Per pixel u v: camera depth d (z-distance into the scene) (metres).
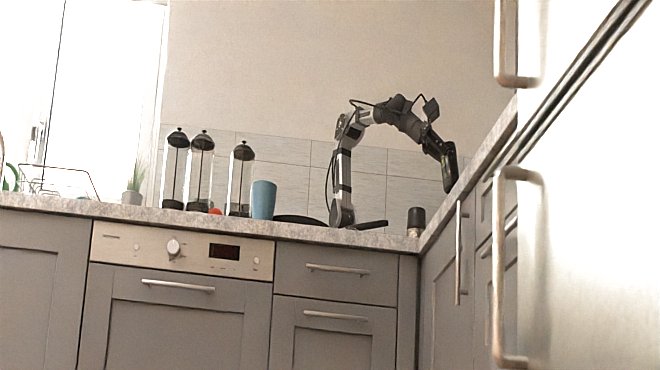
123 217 2.356
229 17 3.162
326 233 2.346
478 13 3.165
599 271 0.931
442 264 2.103
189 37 3.145
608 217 0.917
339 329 2.311
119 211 2.360
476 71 3.115
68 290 2.331
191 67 3.119
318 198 3.004
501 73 1.233
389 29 3.151
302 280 2.340
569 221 1.030
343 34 3.147
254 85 3.104
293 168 3.028
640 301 0.828
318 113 3.081
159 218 2.355
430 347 2.173
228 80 3.108
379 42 3.140
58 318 2.314
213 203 2.992
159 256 2.352
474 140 3.058
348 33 3.148
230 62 3.123
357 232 2.347
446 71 3.115
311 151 3.042
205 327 2.320
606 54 0.962
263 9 3.169
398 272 2.358
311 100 3.091
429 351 2.182
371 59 3.126
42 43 3.316
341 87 3.102
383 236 2.344
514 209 1.560
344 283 2.338
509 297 1.561
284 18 3.161
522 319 1.181
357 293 2.332
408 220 2.900
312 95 3.096
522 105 1.249
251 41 3.141
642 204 0.838
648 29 0.852
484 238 1.736
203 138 2.431
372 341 2.304
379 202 3.001
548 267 1.092
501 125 1.616
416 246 2.338
